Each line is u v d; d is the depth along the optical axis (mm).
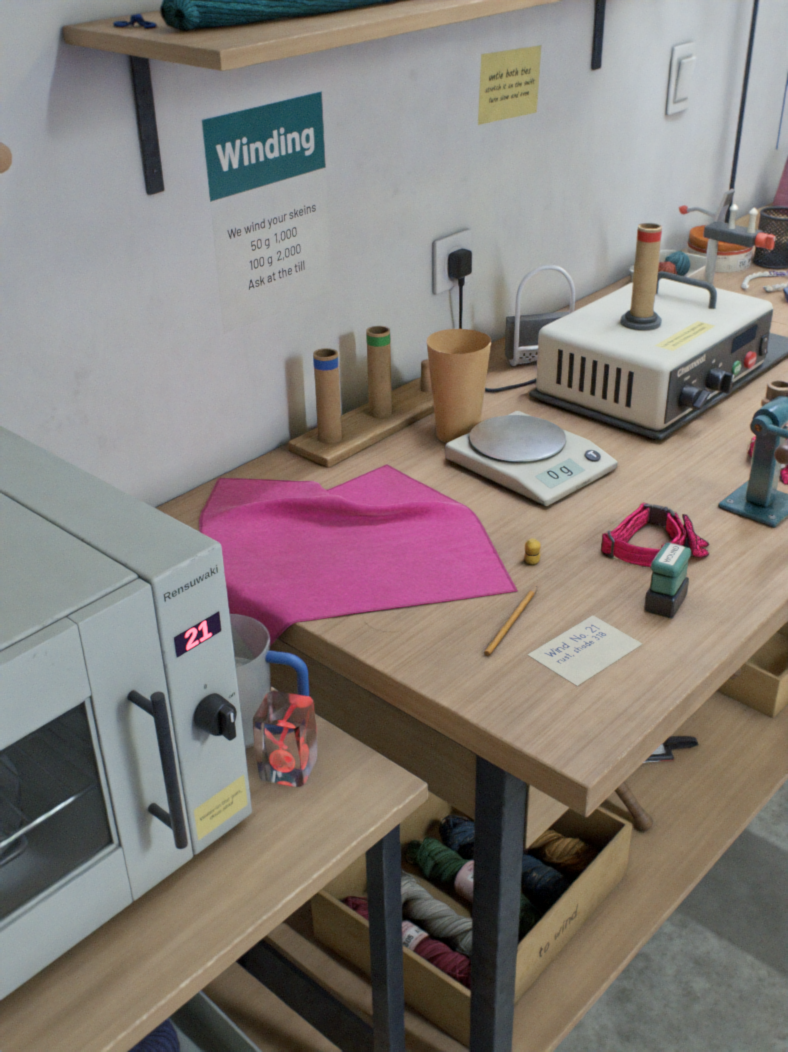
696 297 1805
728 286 2172
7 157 1034
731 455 1615
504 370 1872
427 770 1352
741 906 2019
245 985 1651
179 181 1384
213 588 995
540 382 1752
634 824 1921
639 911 1771
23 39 1180
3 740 877
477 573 1377
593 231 2097
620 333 1689
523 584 1359
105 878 1016
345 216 1612
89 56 1241
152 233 1380
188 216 1411
